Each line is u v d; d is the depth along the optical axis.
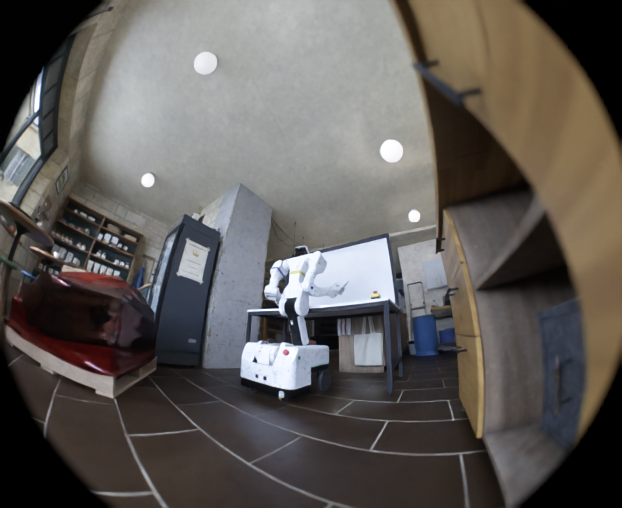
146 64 0.994
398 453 0.412
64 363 0.363
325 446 0.512
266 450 0.463
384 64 1.269
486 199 0.527
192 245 1.957
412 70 1.268
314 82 1.502
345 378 1.761
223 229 2.504
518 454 0.133
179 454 0.320
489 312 0.422
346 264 2.462
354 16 0.887
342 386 1.440
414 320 3.273
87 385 0.403
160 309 1.495
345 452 0.464
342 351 2.259
